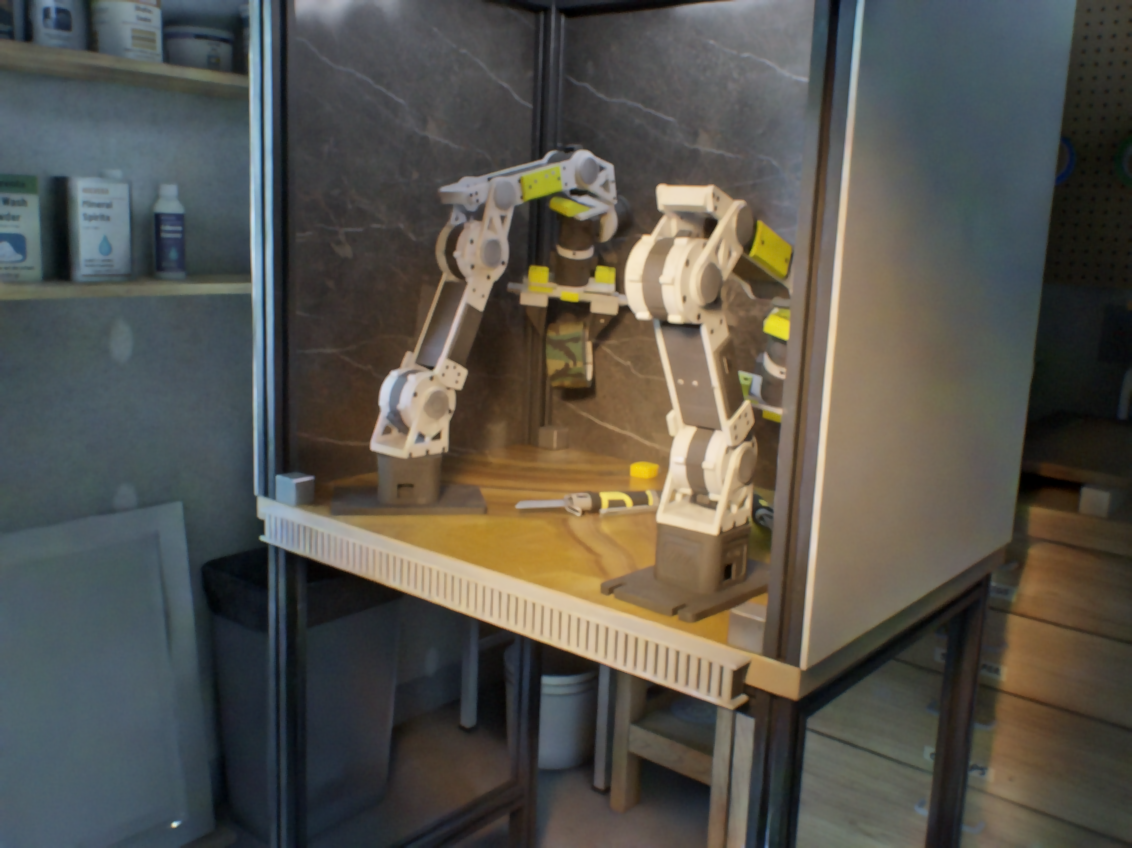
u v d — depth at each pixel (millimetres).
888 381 1053
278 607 1558
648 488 1667
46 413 1922
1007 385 1348
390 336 1679
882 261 1000
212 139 2091
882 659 1196
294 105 1436
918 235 1057
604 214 1706
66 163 1883
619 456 1869
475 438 1864
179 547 2133
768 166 1625
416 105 1651
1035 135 1288
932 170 1060
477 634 2682
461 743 2652
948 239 1120
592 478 1717
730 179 1669
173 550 2123
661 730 2301
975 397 1260
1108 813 1558
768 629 1022
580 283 1726
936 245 1097
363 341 1639
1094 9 2071
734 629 1049
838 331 950
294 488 1480
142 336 2041
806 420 973
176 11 1997
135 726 2066
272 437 1491
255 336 1490
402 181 1652
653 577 1216
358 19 1544
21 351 1873
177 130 2033
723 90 1659
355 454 1659
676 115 1717
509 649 2638
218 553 2242
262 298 1471
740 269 1213
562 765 2547
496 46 1764
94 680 2004
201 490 2188
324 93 1517
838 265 935
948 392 1188
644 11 1733
